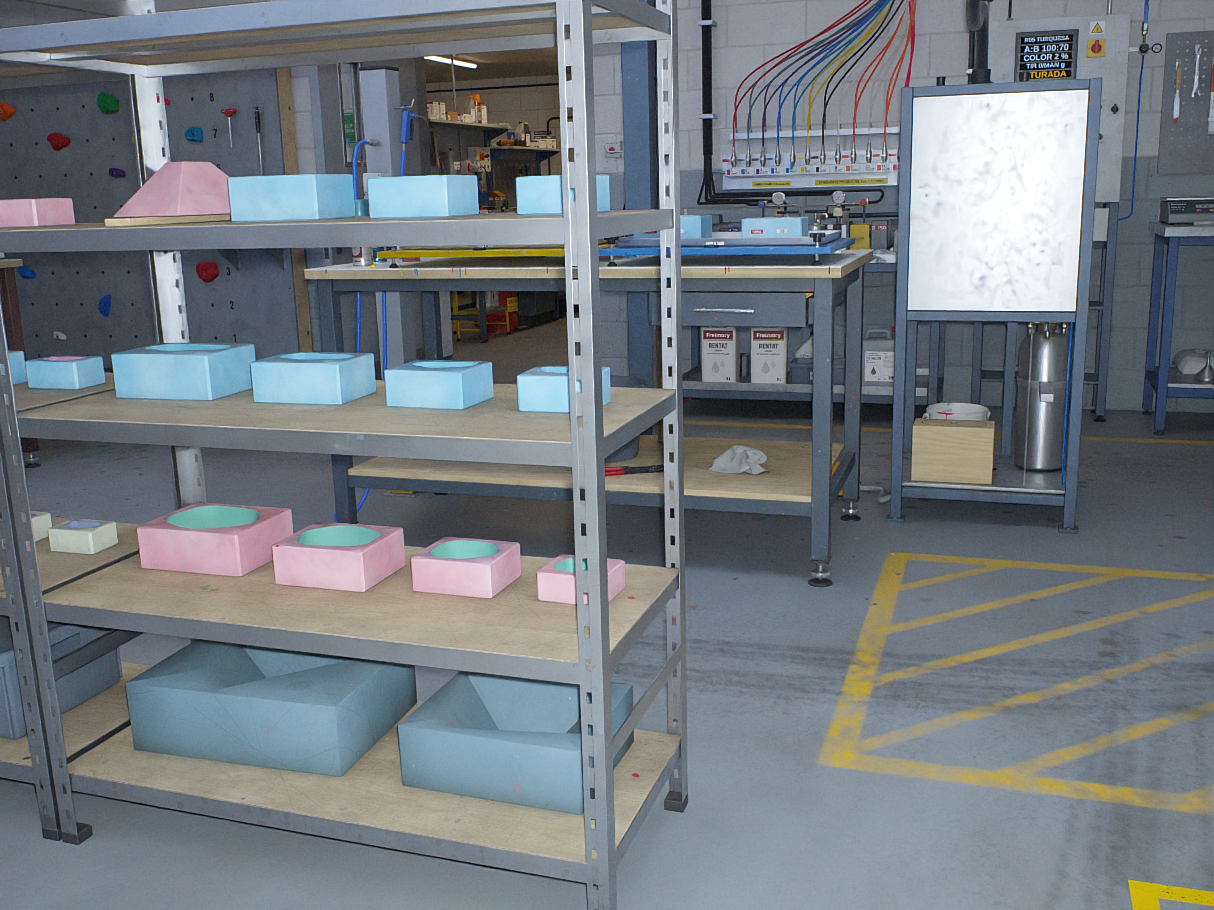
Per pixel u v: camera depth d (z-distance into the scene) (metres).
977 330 5.448
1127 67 4.985
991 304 3.645
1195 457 4.639
